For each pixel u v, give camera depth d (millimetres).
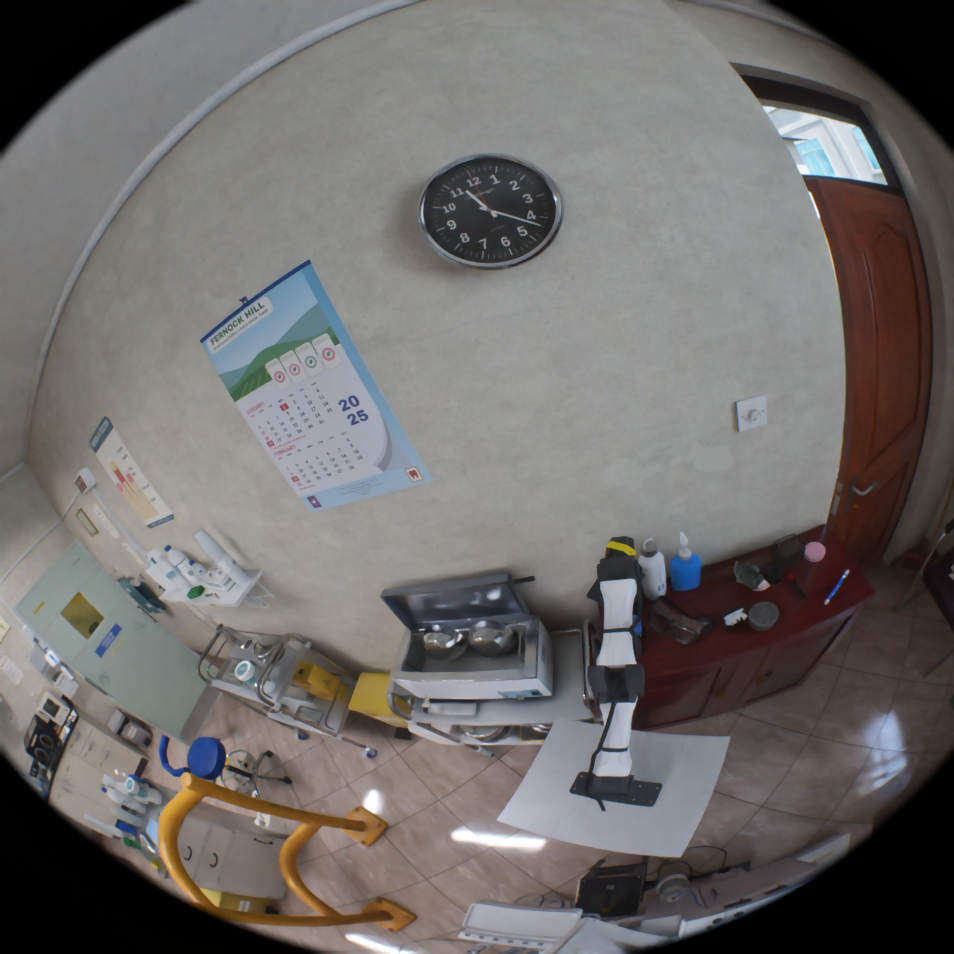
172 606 1870
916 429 693
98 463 1129
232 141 443
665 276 568
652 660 732
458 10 220
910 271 414
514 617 1040
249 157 478
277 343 733
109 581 1462
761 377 633
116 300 685
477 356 708
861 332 513
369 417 809
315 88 375
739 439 719
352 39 278
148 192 492
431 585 1041
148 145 347
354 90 389
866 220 363
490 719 907
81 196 313
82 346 788
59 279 550
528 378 719
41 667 839
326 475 915
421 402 776
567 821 398
